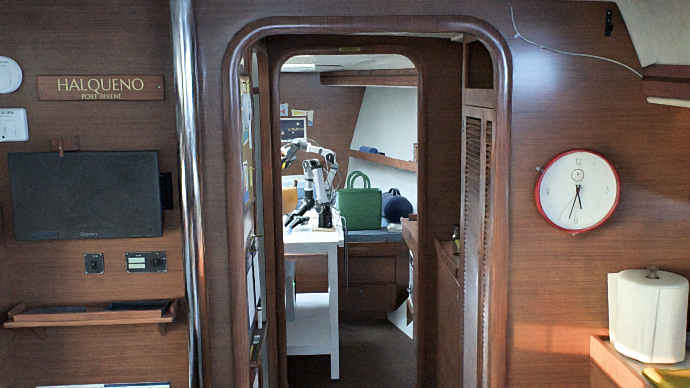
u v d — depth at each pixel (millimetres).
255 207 2728
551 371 2284
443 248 3465
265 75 3482
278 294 3722
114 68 2070
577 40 2113
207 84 2088
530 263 2222
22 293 2169
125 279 2175
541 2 2090
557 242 2214
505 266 2207
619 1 2064
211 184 2138
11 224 2133
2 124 2054
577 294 2245
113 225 2075
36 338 2194
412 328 4784
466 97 2870
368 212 5091
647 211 2209
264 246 3630
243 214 2156
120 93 2070
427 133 3626
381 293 5078
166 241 2161
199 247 2077
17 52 2051
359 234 5018
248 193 2466
